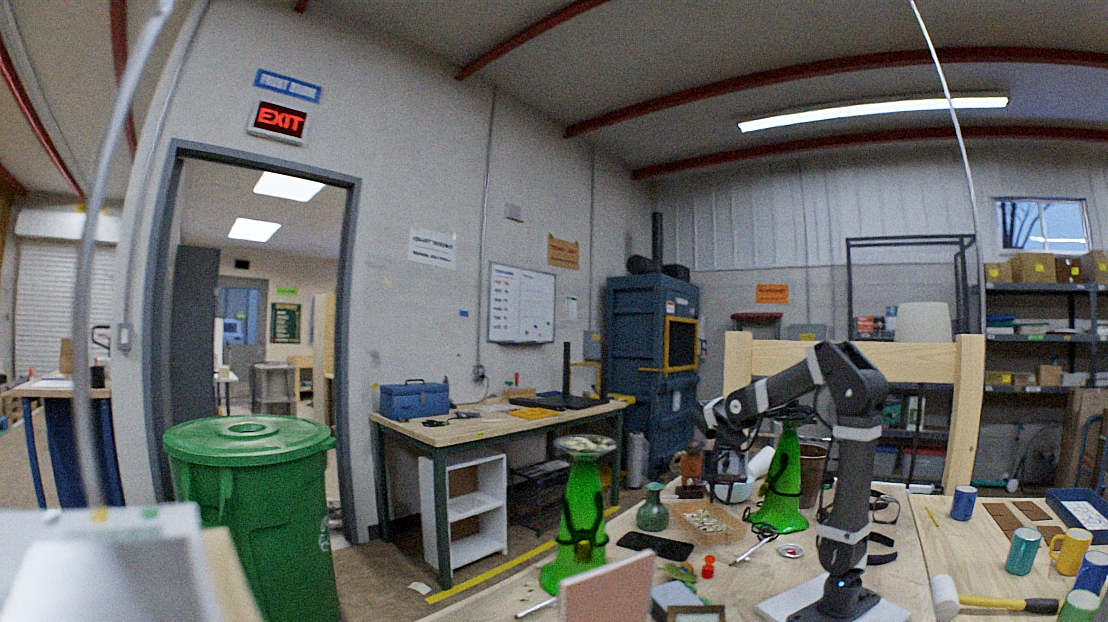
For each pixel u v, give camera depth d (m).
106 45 1.187
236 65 1.388
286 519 1.098
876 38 1.704
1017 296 2.265
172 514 0.198
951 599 0.406
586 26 2.119
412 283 2.353
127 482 1.067
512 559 2.053
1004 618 0.334
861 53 1.892
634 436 3.254
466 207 2.656
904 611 0.426
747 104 2.834
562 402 2.692
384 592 1.590
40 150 1.774
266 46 1.490
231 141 1.455
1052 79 1.182
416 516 2.333
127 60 1.436
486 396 2.819
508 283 2.962
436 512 1.708
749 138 3.402
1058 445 1.767
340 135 1.923
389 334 2.236
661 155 3.990
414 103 2.278
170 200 1.337
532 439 3.187
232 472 0.976
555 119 3.350
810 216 3.614
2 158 1.425
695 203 4.421
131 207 1.104
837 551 0.486
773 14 1.779
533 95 2.957
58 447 0.968
